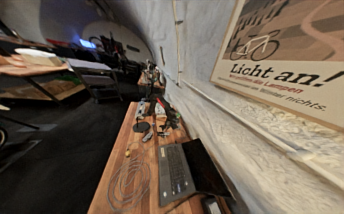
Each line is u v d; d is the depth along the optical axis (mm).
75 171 752
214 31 313
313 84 135
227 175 439
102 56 4802
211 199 361
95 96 1525
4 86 1375
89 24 3975
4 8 2221
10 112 1040
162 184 378
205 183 372
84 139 1009
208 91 488
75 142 954
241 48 214
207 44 378
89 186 698
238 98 305
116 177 363
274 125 222
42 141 875
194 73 592
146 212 304
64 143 915
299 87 149
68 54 3360
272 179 263
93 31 4200
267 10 149
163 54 1461
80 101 1577
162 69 2169
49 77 2007
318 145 163
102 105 1656
